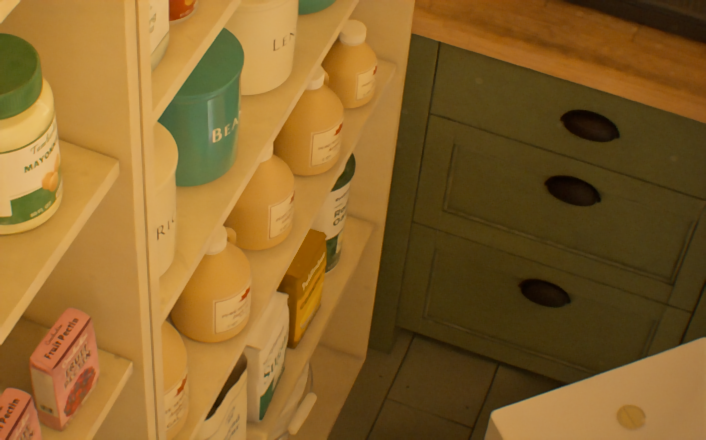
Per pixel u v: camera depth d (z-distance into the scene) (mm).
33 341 1395
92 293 1334
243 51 1504
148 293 1336
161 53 1265
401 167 2499
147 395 1424
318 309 2319
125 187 1204
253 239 1892
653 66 2168
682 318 2458
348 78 2076
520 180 2412
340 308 2665
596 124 2230
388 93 2250
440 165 2456
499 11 2251
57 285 1350
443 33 2226
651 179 2277
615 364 2624
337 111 1973
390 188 2546
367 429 2740
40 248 1106
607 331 2573
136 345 1363
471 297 2664
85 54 1112
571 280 2511
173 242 1454
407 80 2357
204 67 1474
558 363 2679
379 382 2824
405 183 2521
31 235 1116
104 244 1272
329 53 2090
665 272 2413
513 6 2262
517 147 2354
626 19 2250
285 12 1598
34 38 1125
